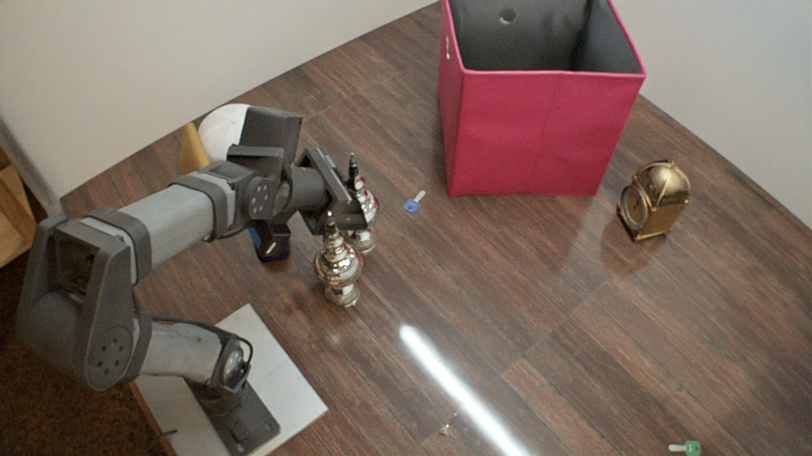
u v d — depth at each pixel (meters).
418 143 1.047
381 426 0.752
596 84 0.769
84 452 1.519
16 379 1.635
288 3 1.043
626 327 0.839
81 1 0.757
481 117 0.818
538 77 0.756
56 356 0.389
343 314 0.848
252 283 0.874
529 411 0.765
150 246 0.449
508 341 0.826
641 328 0.838
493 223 0.947
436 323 0.842
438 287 0.876
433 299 0.864
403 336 0.829
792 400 0.762
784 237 0.940
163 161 1.018
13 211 1.600
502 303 0.862
